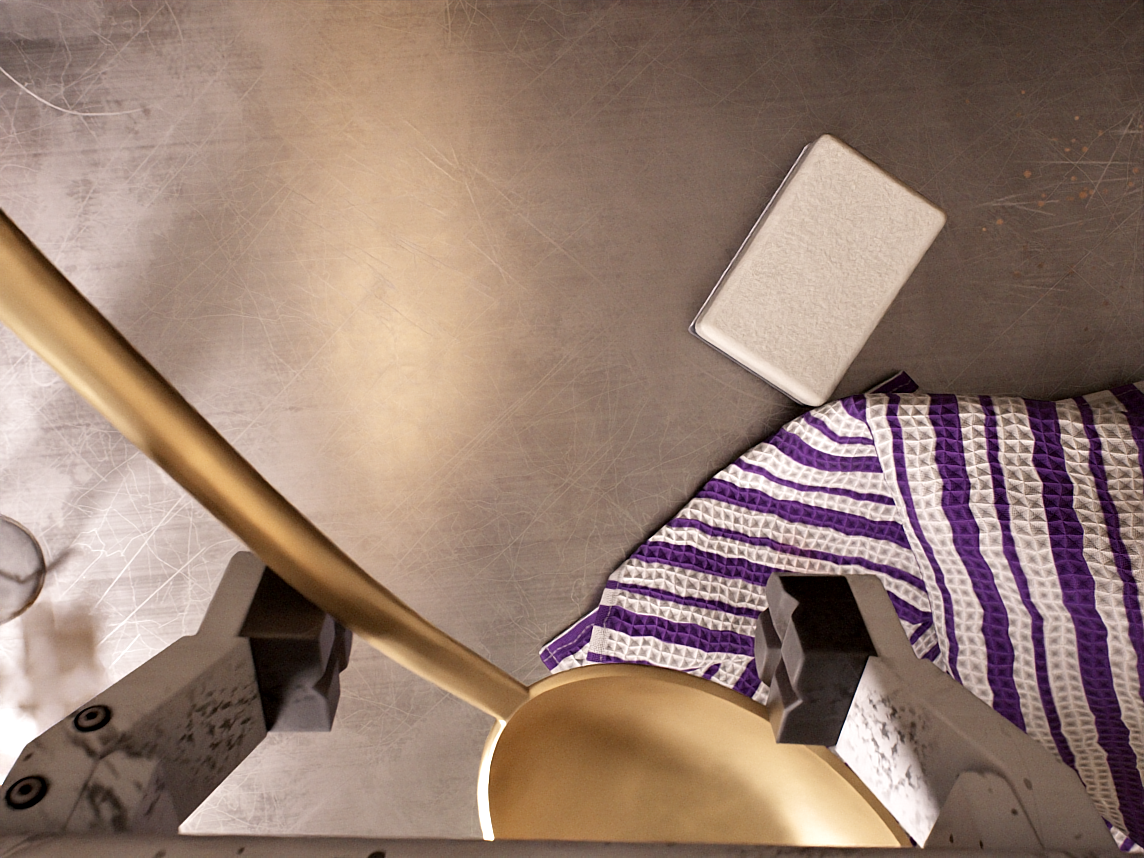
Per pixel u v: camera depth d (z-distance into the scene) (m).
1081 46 0.396
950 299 0.404
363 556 0.406
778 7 0.390
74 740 0.089
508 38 0.388
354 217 0.393
